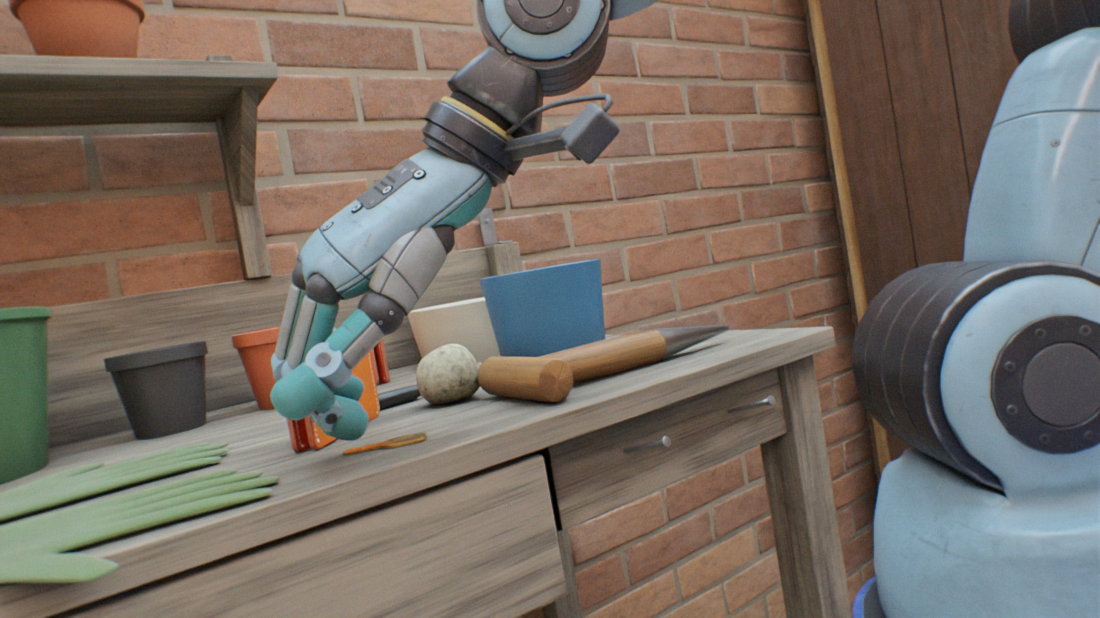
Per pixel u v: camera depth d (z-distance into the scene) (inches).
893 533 16.98
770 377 24.75
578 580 44.73
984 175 16.74
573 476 19.65
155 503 14.58
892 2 52.03
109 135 31.78
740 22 57.76
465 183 15.75
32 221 29.89
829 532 25.60
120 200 31.82
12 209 29.53
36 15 25.93
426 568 16.00
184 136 33.51
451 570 16.35
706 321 52.94
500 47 15.55
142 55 32.73
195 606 13.30
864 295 58.37
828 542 25.53
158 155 32.81
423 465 16.03
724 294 54.35
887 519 17.49
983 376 14.06
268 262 33.91
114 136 31.85
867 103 54.89
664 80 52.30
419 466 15.97
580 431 18.60
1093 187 14.67
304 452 18.84
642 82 51.00
